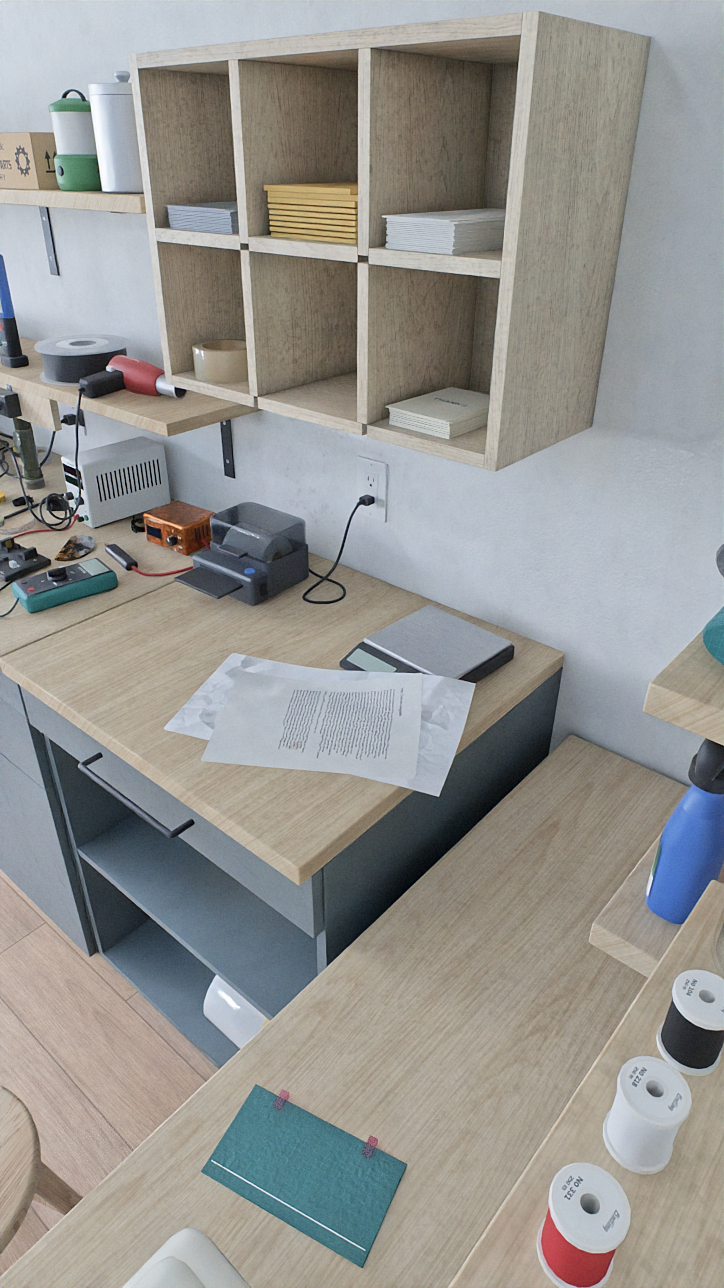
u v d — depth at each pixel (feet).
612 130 3.076
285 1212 2.507
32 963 6.171
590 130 2.963
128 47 4.835
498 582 4.600
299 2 3.977
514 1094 2.836
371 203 3.203
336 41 3.006
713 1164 1.233
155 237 4.088
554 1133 1.273
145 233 5.394
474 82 3.409
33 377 5.709
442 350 3.892
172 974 5.655
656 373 3.558
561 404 3.533
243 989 4.375
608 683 4.377
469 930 3.435
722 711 1.685
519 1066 2.923
